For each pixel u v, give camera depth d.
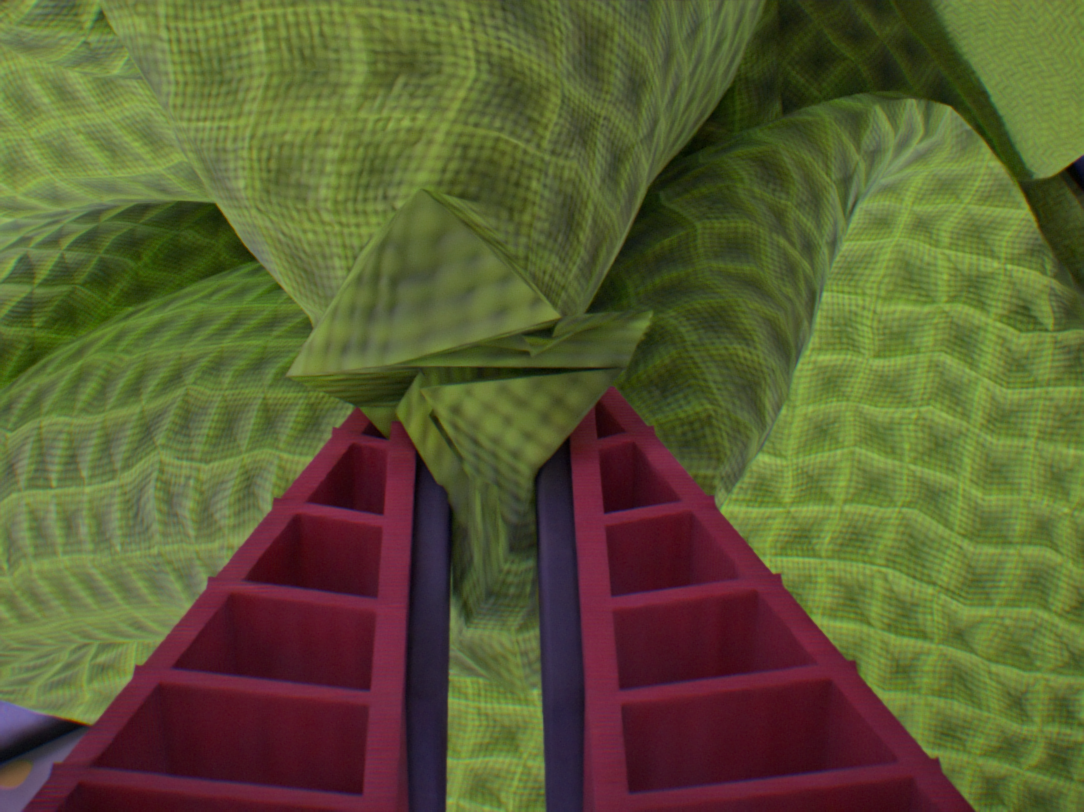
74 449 0.210
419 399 0.146
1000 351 0.264
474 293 0.143
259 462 0.182
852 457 0.274
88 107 0.225
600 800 0.113
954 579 0.273
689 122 0.205
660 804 0.113
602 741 0.118
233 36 0.155
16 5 0.181
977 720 0.274
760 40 0.275
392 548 0.136
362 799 0.113
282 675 0.133
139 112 0.223
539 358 0.143
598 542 0.136
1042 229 0.281
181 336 0.212
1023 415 0.265
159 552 0.193
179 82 0.157
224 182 0.157
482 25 0.154
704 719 0.123
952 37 0.263
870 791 0.115
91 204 0.243
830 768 0.125
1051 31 0.254
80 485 0.206
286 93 0.153
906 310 0.268
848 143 0.232
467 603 0.145
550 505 0.143
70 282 0.276
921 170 0.260
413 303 0.142
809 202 0.221
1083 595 0.266
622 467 0.148
